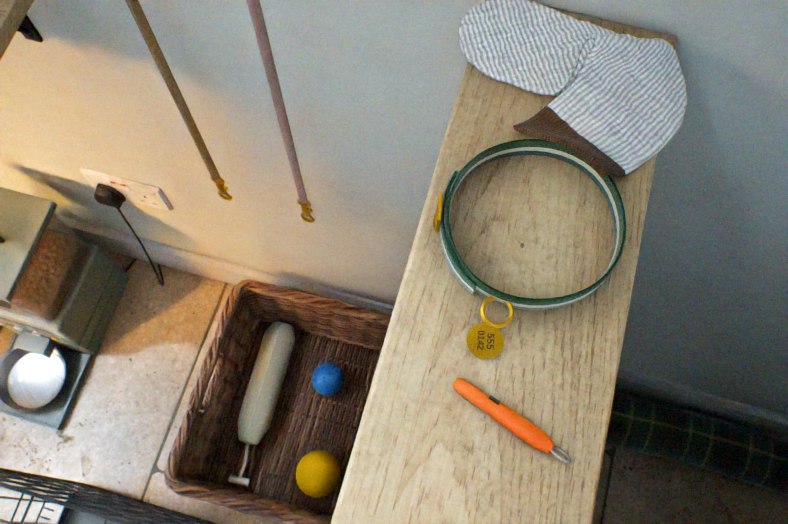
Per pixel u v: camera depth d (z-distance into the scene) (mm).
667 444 1487
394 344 506
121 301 1645
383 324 1461
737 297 1027
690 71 636
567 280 524
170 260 1618
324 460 1442
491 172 553
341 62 766
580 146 525
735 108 664
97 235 1592
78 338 1495
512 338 509
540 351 506
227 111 936
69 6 813
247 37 773
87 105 1036
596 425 489
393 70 753
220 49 808
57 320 1416
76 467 1520
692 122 699
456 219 539
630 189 550
